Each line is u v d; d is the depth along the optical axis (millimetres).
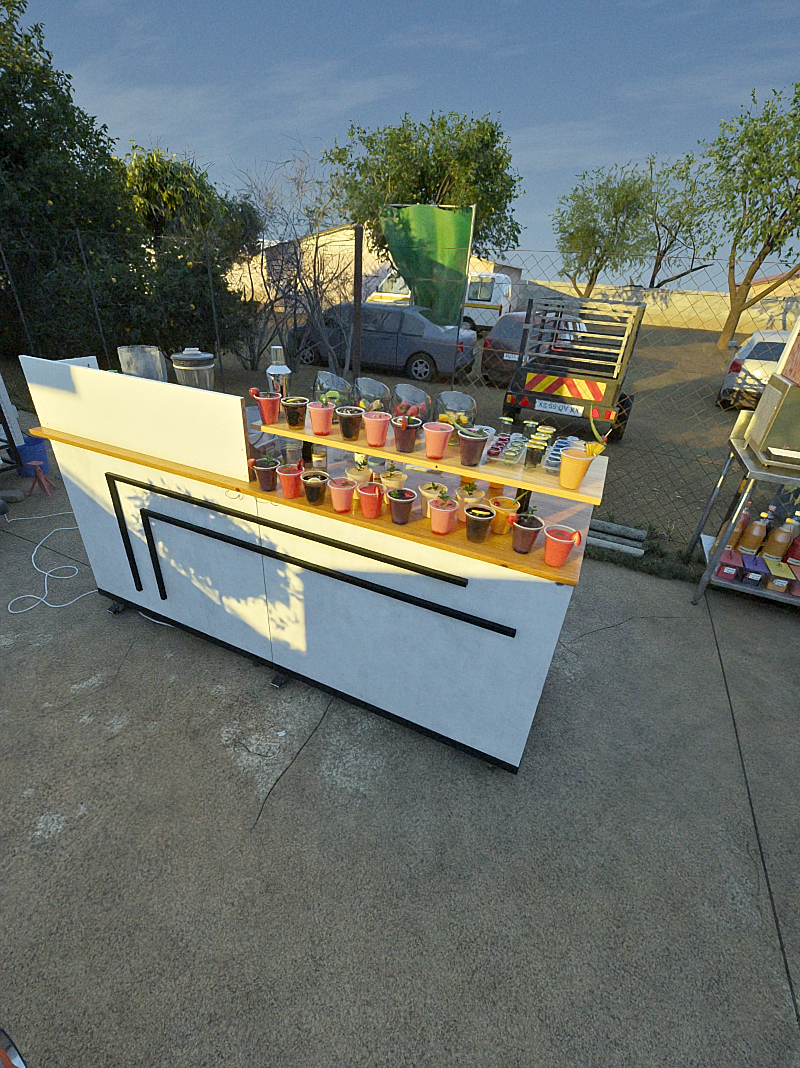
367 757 1773
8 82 6150
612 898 1412
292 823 1549
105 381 1769
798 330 2388
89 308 5997
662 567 3020
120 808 1559
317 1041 1116
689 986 1243
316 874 1423
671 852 1537
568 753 1838
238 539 1762
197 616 2125
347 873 1430
